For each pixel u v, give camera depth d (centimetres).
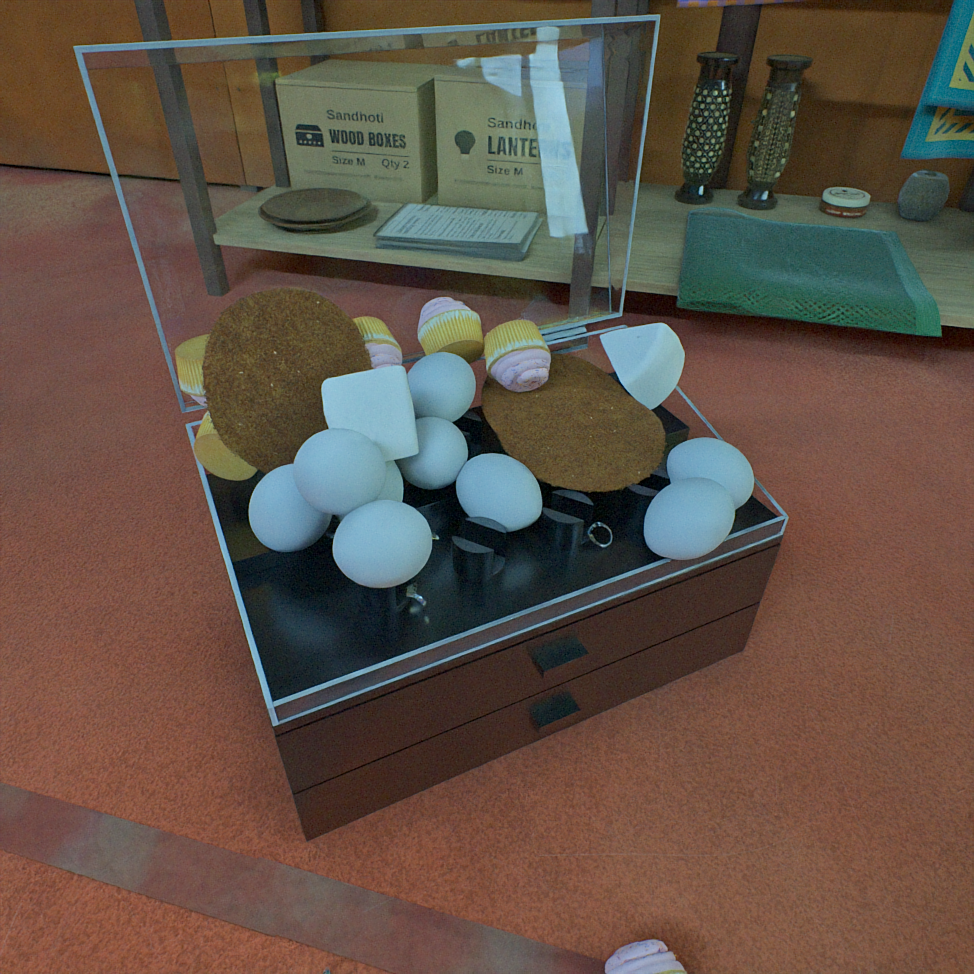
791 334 132.6
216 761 65.7
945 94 89.7
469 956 53.4
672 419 74.3
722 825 61.3
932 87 89.7
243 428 57.8
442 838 60.3
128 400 113.9
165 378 119.3
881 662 74.7
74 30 183.0
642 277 123.0
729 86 141.5
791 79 136.9
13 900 56.4
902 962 53.3
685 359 125.0
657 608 63.3
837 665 74.3
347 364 61.9
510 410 68.1
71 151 203.8
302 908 56.0
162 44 48.7
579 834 60.6
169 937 54.4
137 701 70.6
